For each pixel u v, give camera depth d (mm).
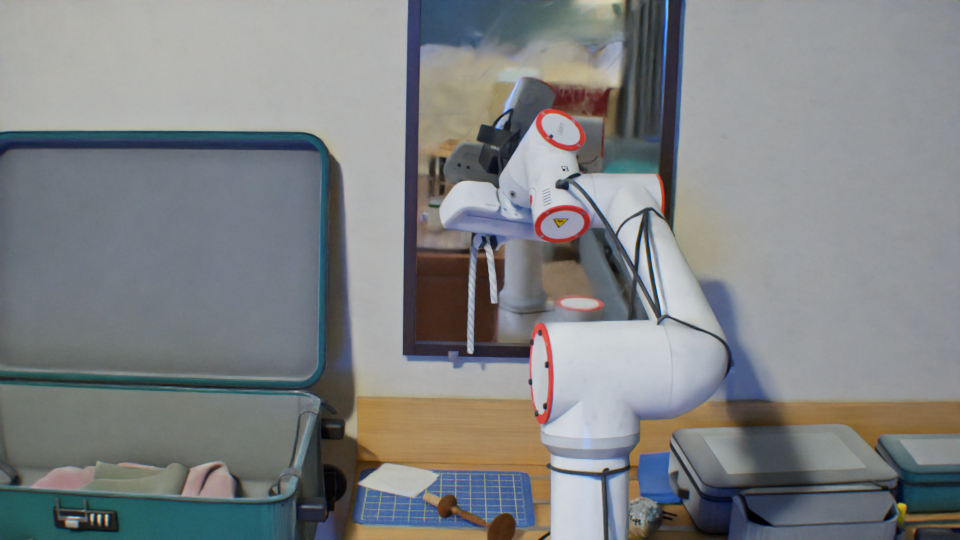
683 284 1456
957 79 2005
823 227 2070
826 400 2152
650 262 1435
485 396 2139
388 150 2026
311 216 2010
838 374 2140
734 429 2070
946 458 1968
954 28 1982
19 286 2000
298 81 1995
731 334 2117
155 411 1965
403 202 2049
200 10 1961
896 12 1975
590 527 1314
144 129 2010
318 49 1982
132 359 2010
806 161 2040
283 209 2009
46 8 1953
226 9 1962
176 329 2010
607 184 1665
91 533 1566
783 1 1970
